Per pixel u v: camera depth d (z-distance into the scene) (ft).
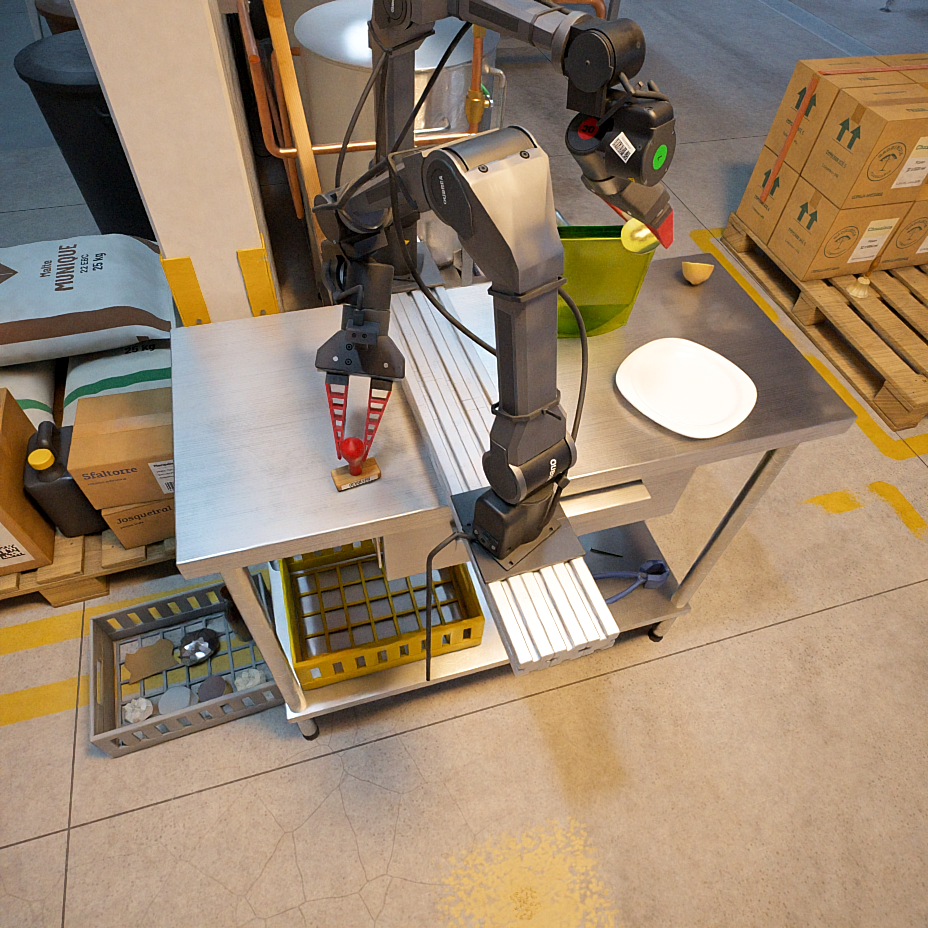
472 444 2.823
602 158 2.205
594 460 2.972
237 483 2.796
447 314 2.310
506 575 2.405
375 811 4.653
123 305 5.764
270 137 4.368
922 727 5.212
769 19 16.030
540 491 2.292
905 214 7.791
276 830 4.548
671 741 5.055
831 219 7.587
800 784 4.900
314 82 5.130
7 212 9.183
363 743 4.942
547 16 2.120
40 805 4.573
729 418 3.108
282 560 4.677
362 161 5.363
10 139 10.499
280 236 9.115
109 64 2.556
